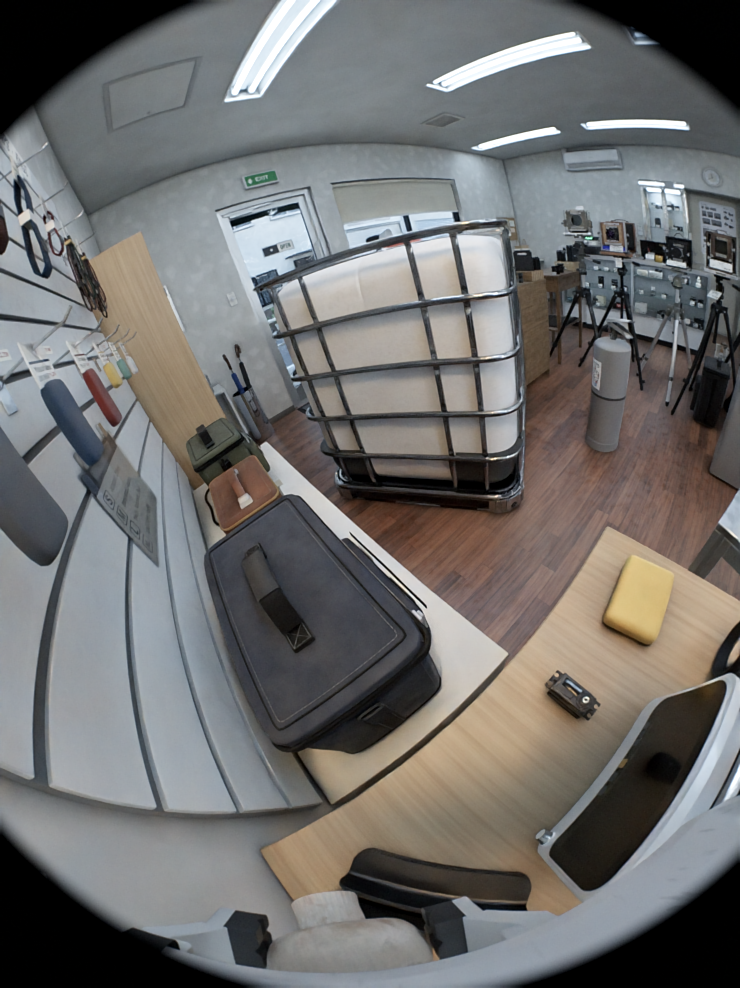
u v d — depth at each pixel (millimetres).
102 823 60
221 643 461
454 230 688
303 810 267
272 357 2657
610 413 1331
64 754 71
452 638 514
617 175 1991
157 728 175
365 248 805
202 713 260
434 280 844
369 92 1064
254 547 452
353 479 1727
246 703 373
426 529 1453
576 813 120
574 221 1518
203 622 453
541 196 3069
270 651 319
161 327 905
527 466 1578
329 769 374
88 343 542
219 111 808
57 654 125
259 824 186
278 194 1976
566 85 750
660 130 871
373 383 1204
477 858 122
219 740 243
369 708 275
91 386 333
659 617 210
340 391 1263
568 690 199
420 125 1754
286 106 1024
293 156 1785
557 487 1409
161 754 153
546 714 207
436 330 962
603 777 136
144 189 1248
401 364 1065
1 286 149
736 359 1800
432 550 1353
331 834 160
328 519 840
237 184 1687
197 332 2142
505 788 167
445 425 1188
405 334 1012
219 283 2066
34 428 219
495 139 2159
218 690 332
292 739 238
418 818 164
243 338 2415
